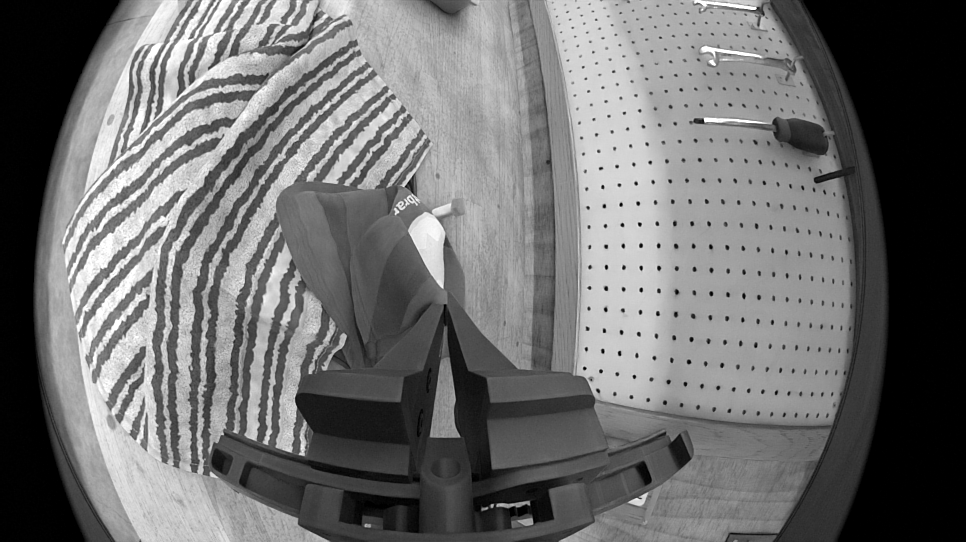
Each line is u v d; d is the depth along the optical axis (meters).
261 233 0.126
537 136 0.377
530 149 0.390
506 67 0.362
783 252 0.102
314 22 0.123
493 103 0.332
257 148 0.104
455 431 0.299
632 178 0.256
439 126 0.255
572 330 0.320
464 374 0.080
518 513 0.062
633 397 0.263
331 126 0.159
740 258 0.155
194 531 0.066
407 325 0.125
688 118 0.180
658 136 0.219
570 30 0.277
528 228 0.403
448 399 0.287
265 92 0.092
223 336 0.105
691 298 0.210
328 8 0.130
